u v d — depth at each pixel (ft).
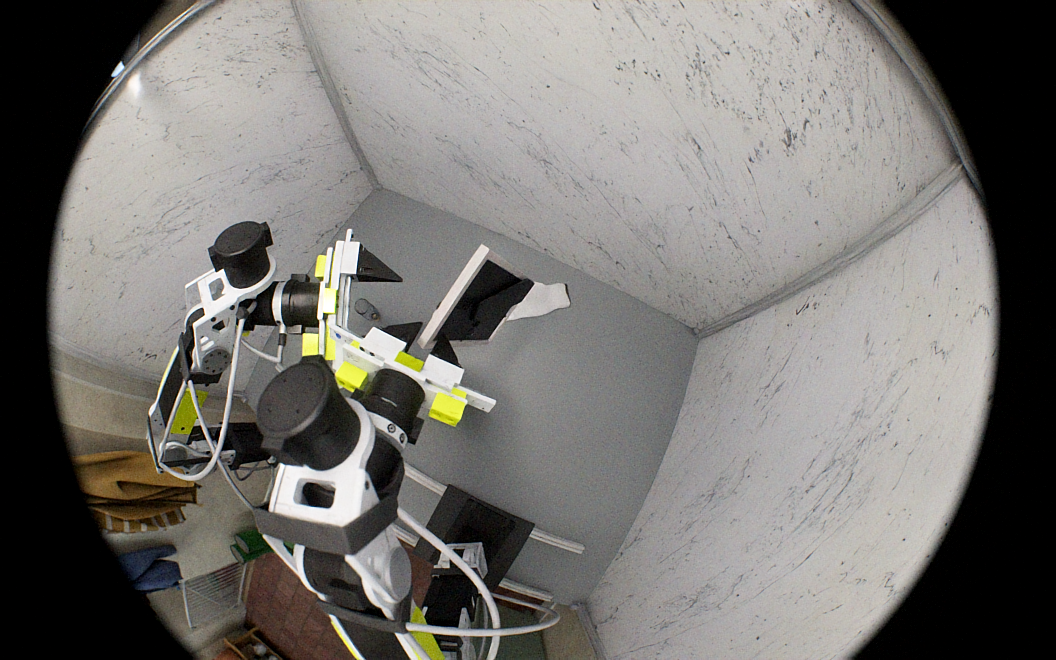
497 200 2.178
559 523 1.816
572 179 1.633
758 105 0.664
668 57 0.718
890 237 0.507
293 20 0.743
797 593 0.326
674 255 1.763
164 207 0.666
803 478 0.706
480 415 2.080
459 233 2.609
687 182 1.229
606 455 2.020
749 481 1.038
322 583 0.307
